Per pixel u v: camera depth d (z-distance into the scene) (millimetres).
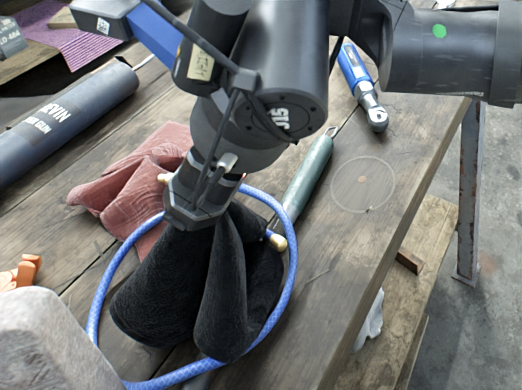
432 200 1537
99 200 726
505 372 1398
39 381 448
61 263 690
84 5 411
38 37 2328
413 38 385
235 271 549
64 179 797
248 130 361
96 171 805
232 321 539
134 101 929
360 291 635
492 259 1637
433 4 1172
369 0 404
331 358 580
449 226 1467
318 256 673
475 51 395
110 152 834
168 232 559
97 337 617
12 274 668
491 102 415
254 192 693
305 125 364
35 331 424
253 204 741
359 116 876
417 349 1352
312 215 721
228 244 548
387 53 398
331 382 591
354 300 627
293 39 356
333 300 628
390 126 855
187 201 467
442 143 833
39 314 431
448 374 1395
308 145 827
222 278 542
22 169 787
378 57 437
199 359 564
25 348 427
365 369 1194
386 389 1164
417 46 384
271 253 634
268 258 629
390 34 391
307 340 595
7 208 764
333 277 650
